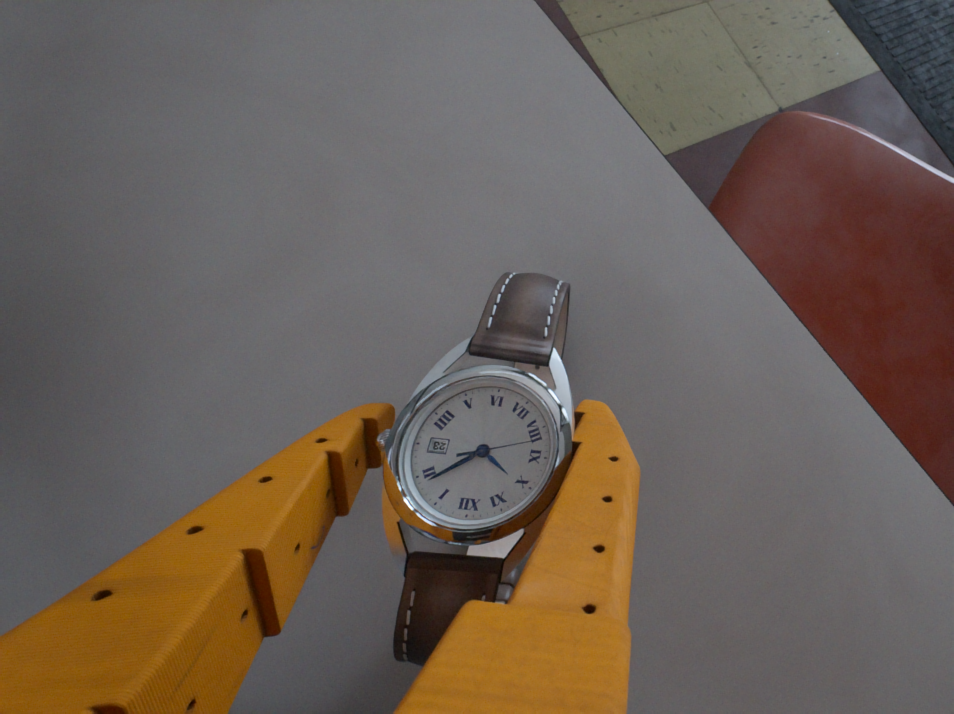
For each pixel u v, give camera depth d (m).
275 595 0.074
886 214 0.561
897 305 0.546
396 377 0.141
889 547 0.160
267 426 0.131
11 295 0.127
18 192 0.134
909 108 1.248
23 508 0.115
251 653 0.072
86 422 0.123
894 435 0.172
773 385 0.167
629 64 1.090
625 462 0.096
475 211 0.161
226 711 0.067
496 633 0.053
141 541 0.118
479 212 0.161
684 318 0.167
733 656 0.140
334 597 0.124
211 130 0.150
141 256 0.136
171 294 0.135
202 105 0.152
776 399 0.166
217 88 0.154
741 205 0.515
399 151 0.161
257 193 0.148
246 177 0.148
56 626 0.057
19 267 0.129
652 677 0.134
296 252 0.145
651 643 0.136
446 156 0.165
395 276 0.150
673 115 1.077
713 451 0.156
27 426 0.120
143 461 0.123
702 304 0.170
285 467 0.083
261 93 0.157
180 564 0.066
